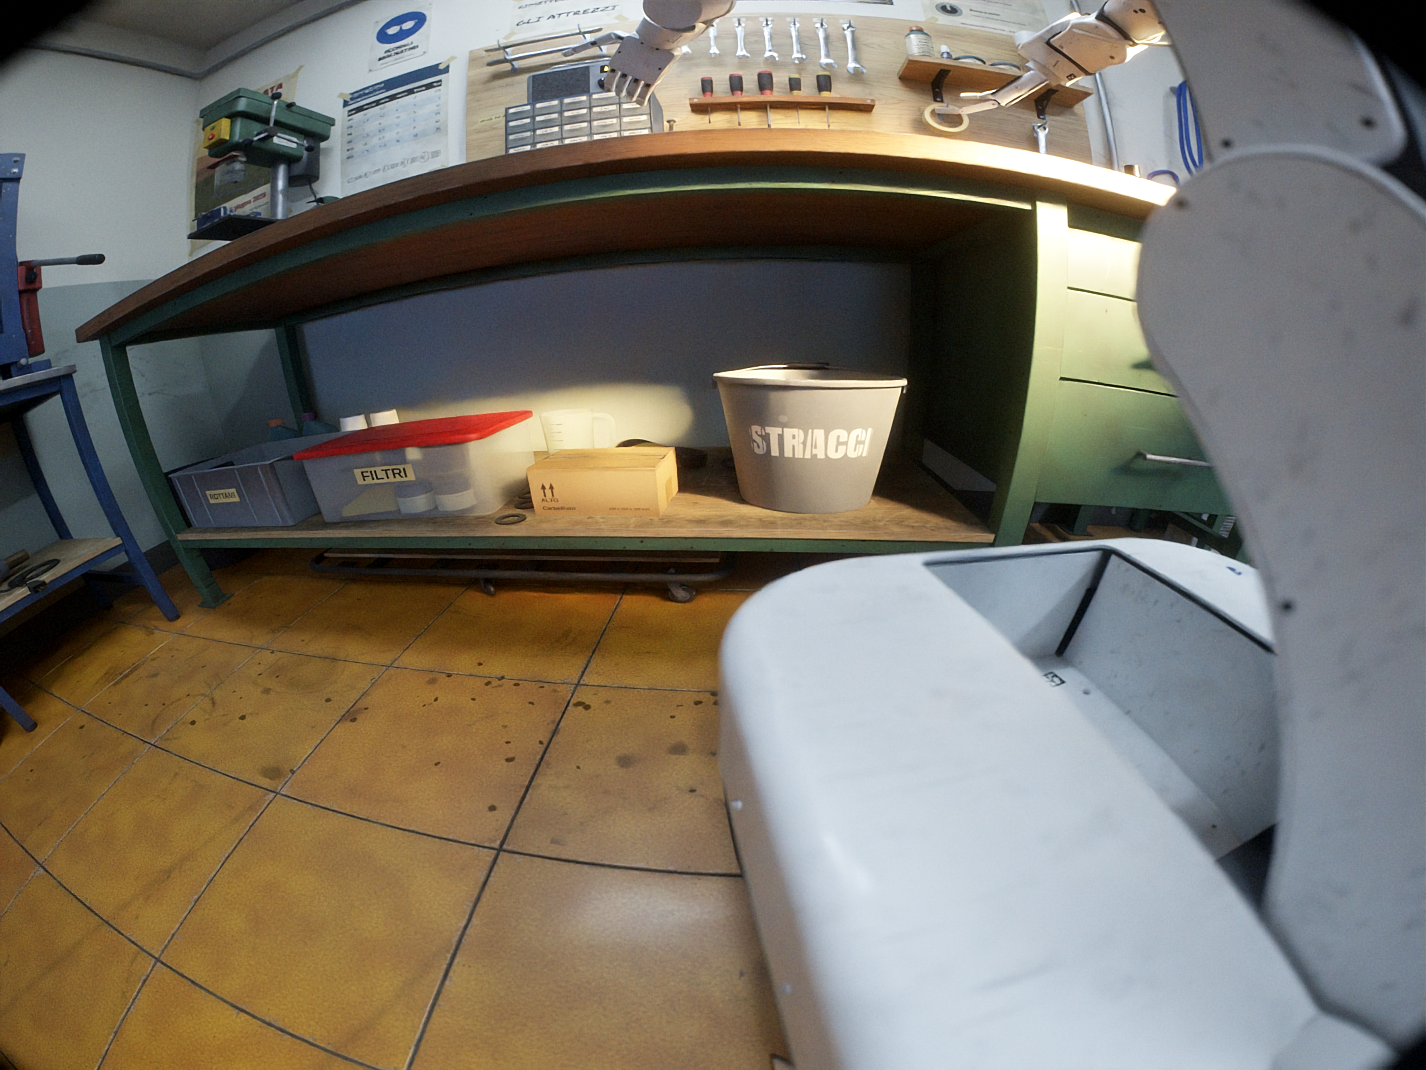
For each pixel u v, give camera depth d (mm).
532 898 409
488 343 1186
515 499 916
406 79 664
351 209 441
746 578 1068
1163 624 331
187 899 310
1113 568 387
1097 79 490
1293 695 100
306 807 490
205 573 970
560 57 640
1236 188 70
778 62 636
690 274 1048
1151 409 571
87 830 345
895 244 858
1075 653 442
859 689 238
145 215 727
